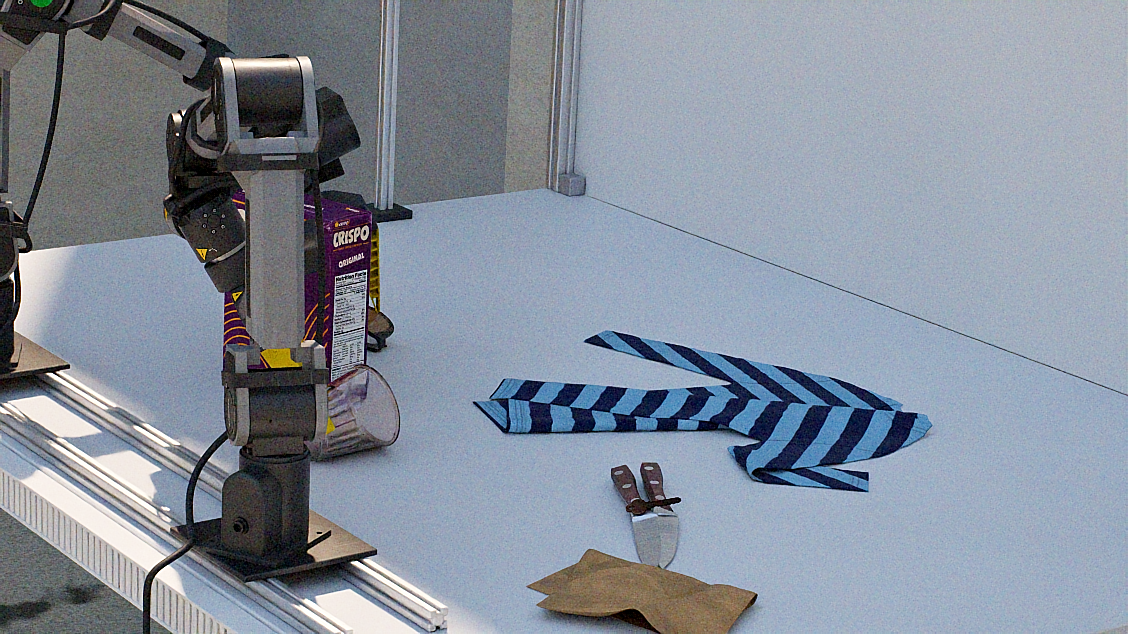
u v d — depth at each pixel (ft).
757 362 10.106
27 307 10.336
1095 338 10.066
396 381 9.676
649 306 10.803
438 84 14.574
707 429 9.310
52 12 9.045
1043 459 9.204
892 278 10.939
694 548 8.213
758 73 11.459
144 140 16.355
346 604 7.642
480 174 14.341
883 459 9.117
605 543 8.215
